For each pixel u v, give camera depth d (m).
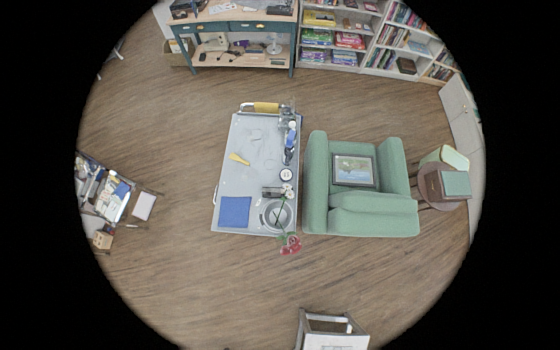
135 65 2.499
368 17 1.875
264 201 0.941
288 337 1.387
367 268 1.583
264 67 2.413
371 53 2.088
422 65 2.179
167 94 2.266
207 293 1.507
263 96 2.239
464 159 1.422
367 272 1.571
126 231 1.674
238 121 1.107
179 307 1.454
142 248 1.624
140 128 2.090
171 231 1.688
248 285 1.539
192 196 1.809
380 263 1.596
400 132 2.077
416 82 2.373
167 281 1.530
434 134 2.077
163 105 2.204
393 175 1.290
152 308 1.431
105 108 2.220
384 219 0.967
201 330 1.391
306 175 1.454
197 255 1.619
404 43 1.936
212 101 2.214
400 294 1.491
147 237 1.662
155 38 2.729
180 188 1.837
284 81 2.325
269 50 2.282
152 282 1.519
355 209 0.956
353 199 0.960
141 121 2.125
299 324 1.326
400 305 1.455
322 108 2.180
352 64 2.284
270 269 1.587
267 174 0.992
